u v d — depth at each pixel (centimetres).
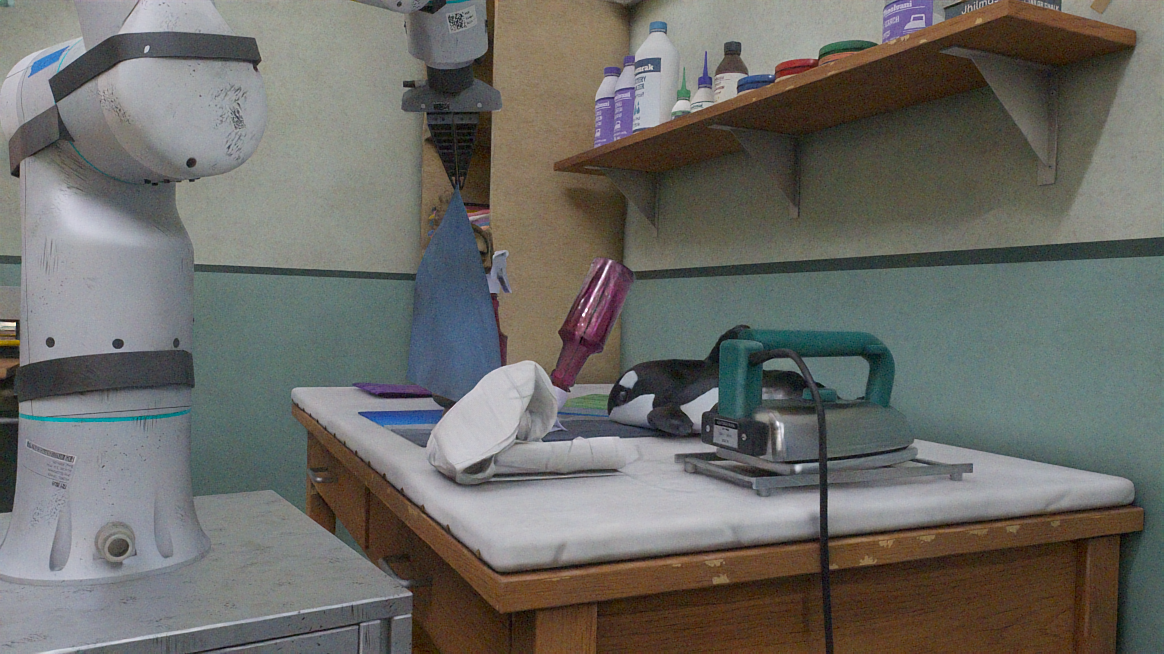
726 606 71.1
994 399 108.6
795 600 74.1
